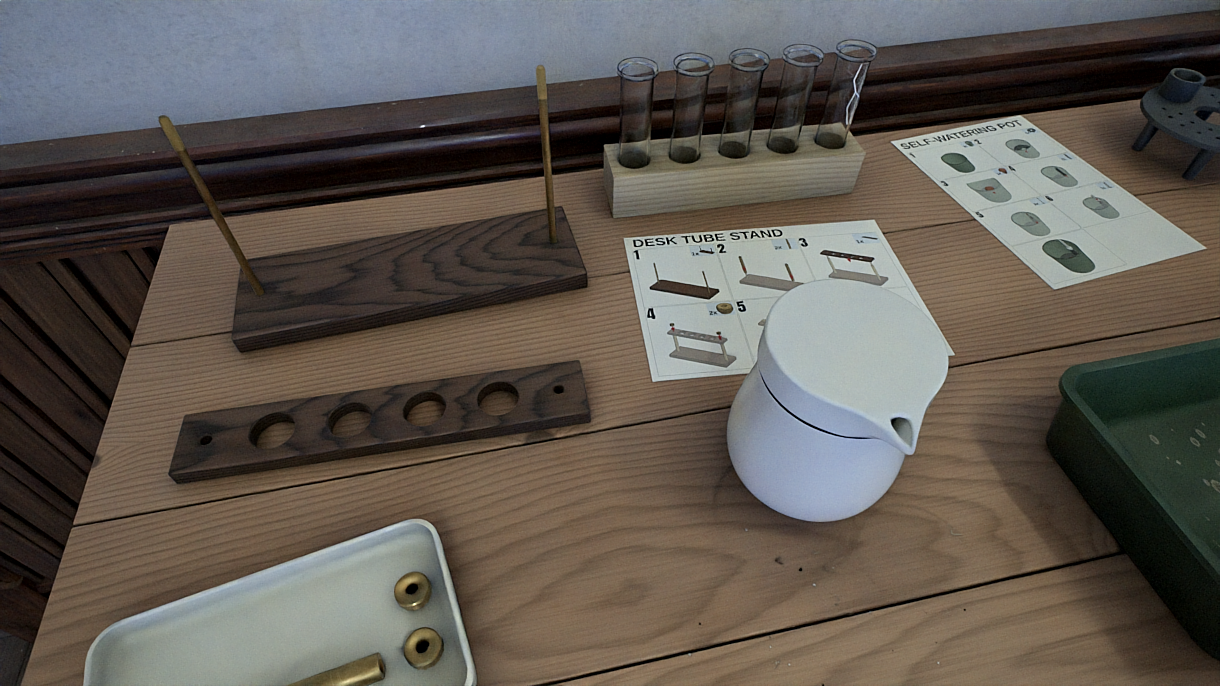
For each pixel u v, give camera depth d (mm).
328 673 309
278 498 384
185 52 530
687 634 334
